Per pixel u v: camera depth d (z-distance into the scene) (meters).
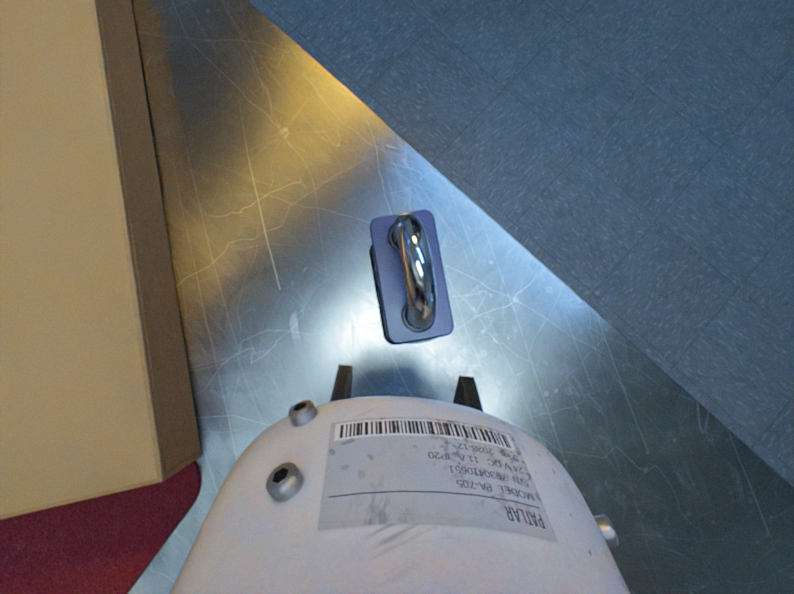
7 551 0.188
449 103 1.155
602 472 0.199
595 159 1.141
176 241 0.209
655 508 0.197
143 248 0.181
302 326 0.205
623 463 0.199
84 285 0.168
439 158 1.136
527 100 1.158
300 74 0.221
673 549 0.195
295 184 0.214
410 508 0.051
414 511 0.051
